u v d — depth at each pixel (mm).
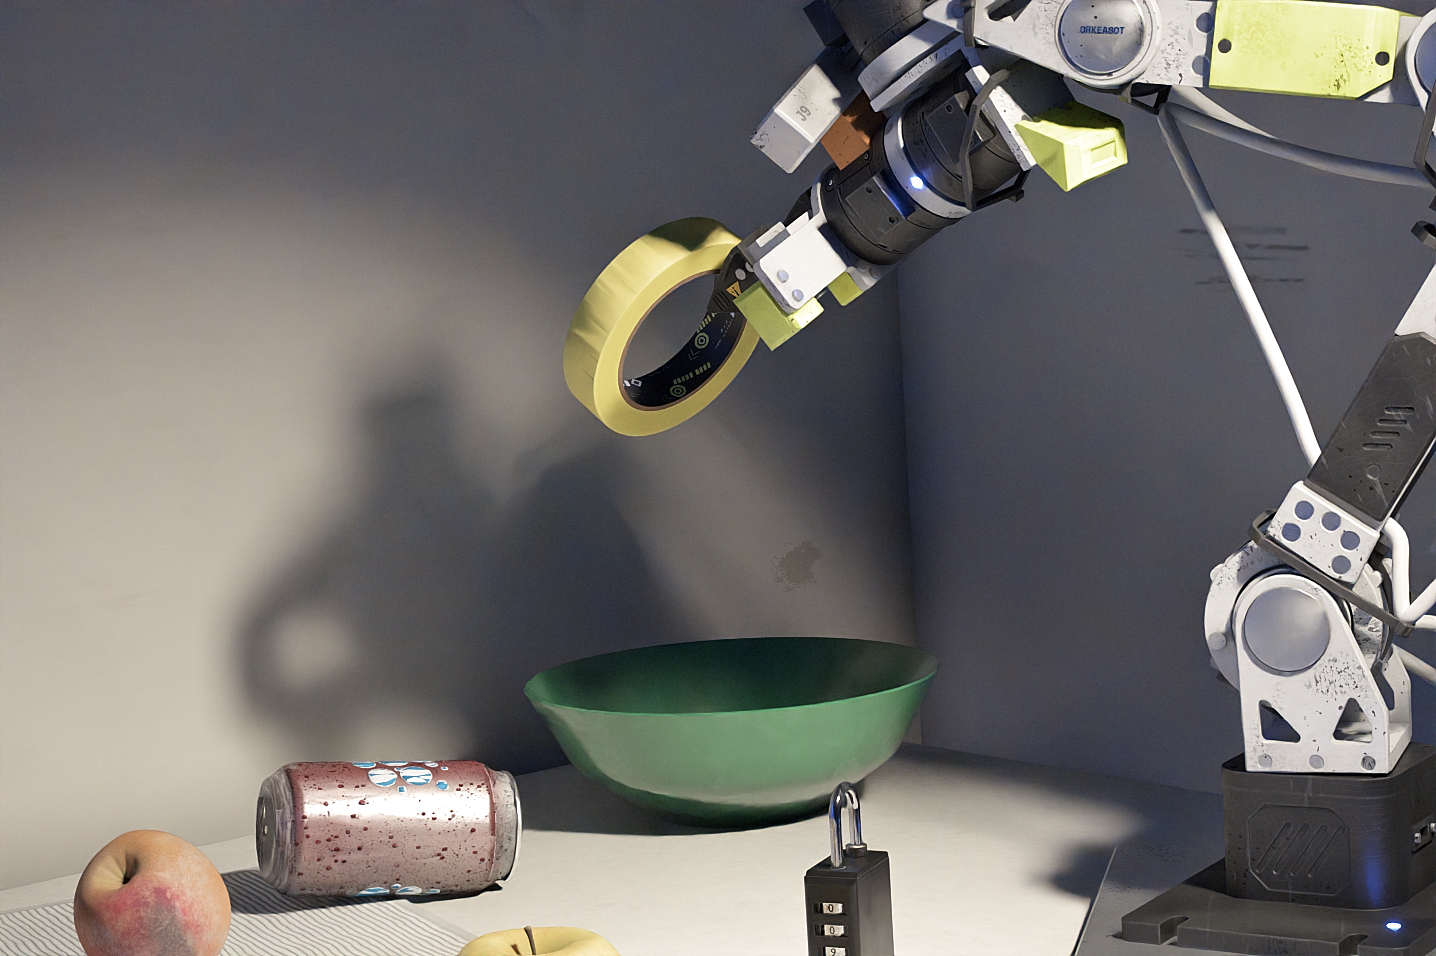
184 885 1267
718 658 1705
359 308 1667
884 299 1933
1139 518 1799
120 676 1579
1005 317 1867
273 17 1622
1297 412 1261
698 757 1502
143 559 1585
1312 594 1236
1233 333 1725
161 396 1588
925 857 1470
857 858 1237
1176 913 1253
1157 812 1538
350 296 1663
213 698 1617
